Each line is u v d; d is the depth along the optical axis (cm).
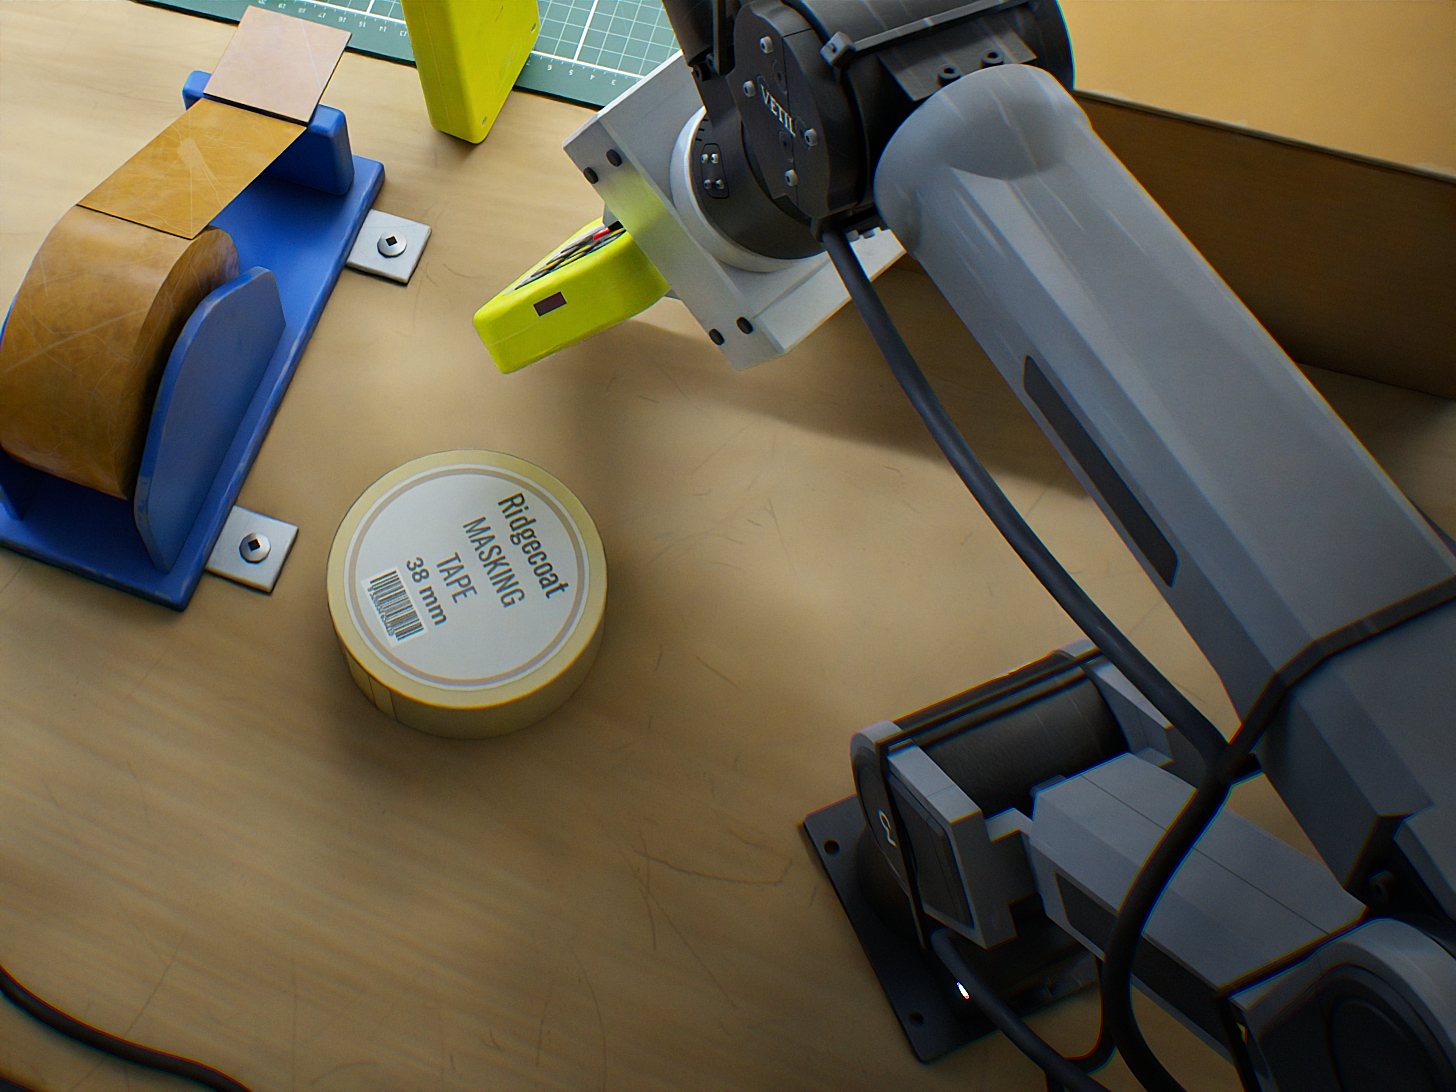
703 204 62.3
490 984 71.0
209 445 79.7
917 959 69.9
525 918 72.3
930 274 48.5
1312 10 74.0
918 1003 69.0
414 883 73.3
